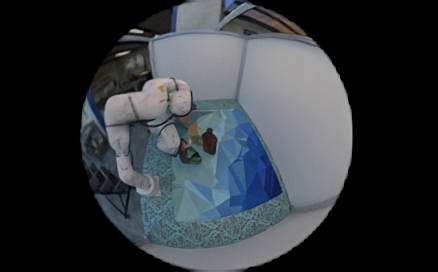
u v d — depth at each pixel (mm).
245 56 708
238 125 828
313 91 233
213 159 601
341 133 114
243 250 158
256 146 689
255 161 605
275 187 474
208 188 476
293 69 301
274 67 435
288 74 351
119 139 154
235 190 475
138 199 876
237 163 591
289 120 443
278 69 410
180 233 272
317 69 155
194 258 119
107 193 378
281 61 355
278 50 328
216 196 448
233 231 306
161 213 332
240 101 1069
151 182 385
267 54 437
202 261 102
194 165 562
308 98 277
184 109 281
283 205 381
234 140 715
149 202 357
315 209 156
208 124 810
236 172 550
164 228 270
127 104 141
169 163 552
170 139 337
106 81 1911
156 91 198
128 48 1570
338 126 130
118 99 119
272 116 593
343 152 98
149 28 881
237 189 479
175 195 425
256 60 582
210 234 291
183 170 534
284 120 484
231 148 666
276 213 353
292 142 435
